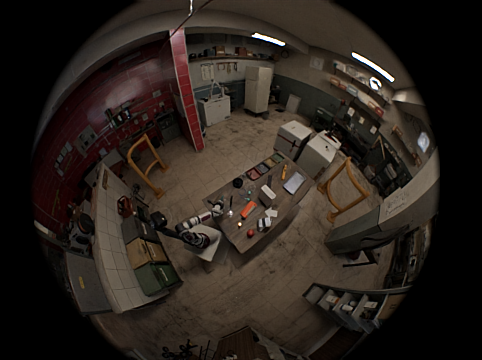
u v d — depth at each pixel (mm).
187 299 1185
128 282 676
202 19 572
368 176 2297
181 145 3088
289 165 1520
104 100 1200
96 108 1132
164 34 619
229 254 1666
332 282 1158
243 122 3683
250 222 1125
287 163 1539
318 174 1942
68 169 1012
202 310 1089
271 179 1391
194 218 691
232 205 1225
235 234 1062
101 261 499
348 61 1085
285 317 946
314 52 1781
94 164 1821
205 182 2403
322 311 766
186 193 2265
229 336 725
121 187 1809
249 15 660
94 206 826
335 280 1163
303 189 1314
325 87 2546
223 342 589
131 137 2336
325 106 3058
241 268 1537
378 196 2019
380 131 1563
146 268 940
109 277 465
